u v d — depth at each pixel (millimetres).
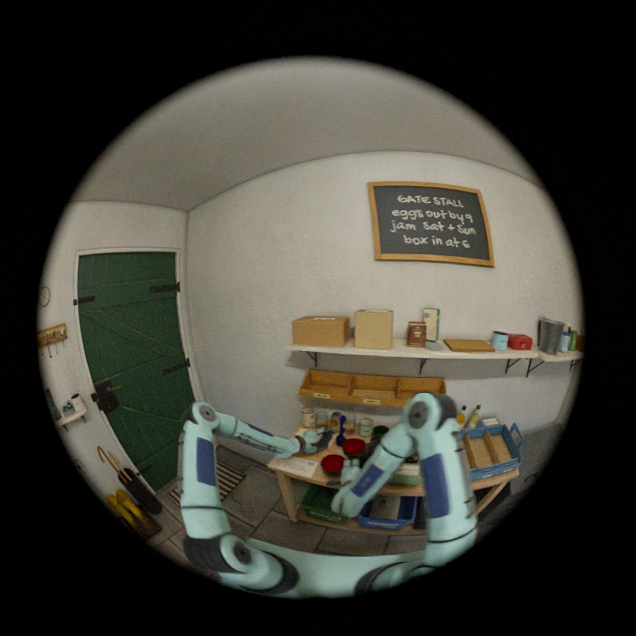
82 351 616
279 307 1180
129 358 1014
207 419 464
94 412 631
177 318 1453
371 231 905
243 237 1186
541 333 521
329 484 540
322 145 751
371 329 829
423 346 795
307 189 971
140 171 540
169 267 1324
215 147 631
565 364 441
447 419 285
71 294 512
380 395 969
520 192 437
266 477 1434
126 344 995
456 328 832
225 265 1282
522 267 587
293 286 1122
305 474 753
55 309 383
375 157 783
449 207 704
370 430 994
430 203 741
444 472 216
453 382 876
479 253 695
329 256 1013
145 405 1101
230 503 1071
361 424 1001
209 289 1382
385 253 894
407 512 764
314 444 752
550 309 513
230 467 1504
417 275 867
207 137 526
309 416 1113
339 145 746
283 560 220
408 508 791
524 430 647
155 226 1091
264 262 1162
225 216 1213
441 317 856
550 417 502
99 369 754
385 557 214
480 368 800
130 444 869
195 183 943
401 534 647
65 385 431
